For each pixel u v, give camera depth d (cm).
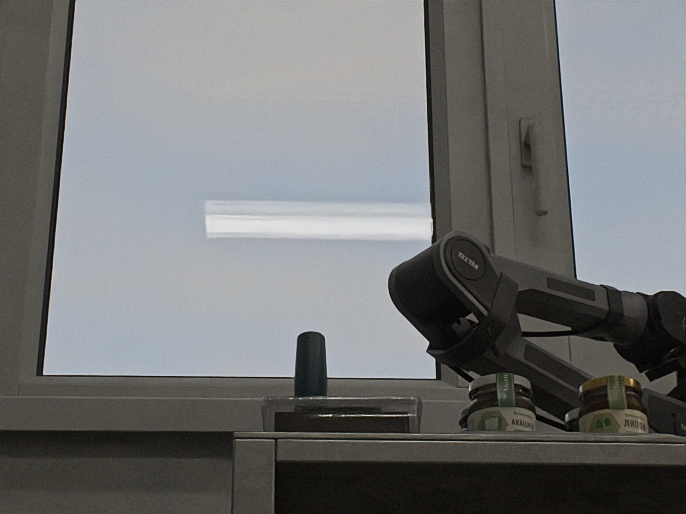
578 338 188.8
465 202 198.3
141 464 169.0
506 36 207.9
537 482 122.9
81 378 187.1
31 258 192.7
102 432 170.5
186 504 167.3
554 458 114.1
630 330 158.7
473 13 211.3
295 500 126.6
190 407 169.0
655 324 159.4
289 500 126.6
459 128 203.1
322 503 127.3
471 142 202.3
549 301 153.2
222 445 170.4
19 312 189.1
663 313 159.5
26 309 189.7
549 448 114.4
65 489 167.5
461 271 144.6
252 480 112.4
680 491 124.8
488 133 201.3
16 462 168.6
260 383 186.7
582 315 156.1
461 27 210.2
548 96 204.0
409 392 186.5
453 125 203.3
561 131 203.3
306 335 154.8
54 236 199.4
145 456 169.5
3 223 194.3
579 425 126.1
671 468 114.5
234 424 168.3
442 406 170.2
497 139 200.8
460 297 144.5
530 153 199.0
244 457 113.1
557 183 198.7
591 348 188.3
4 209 195.2
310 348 154.0
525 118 201.3
